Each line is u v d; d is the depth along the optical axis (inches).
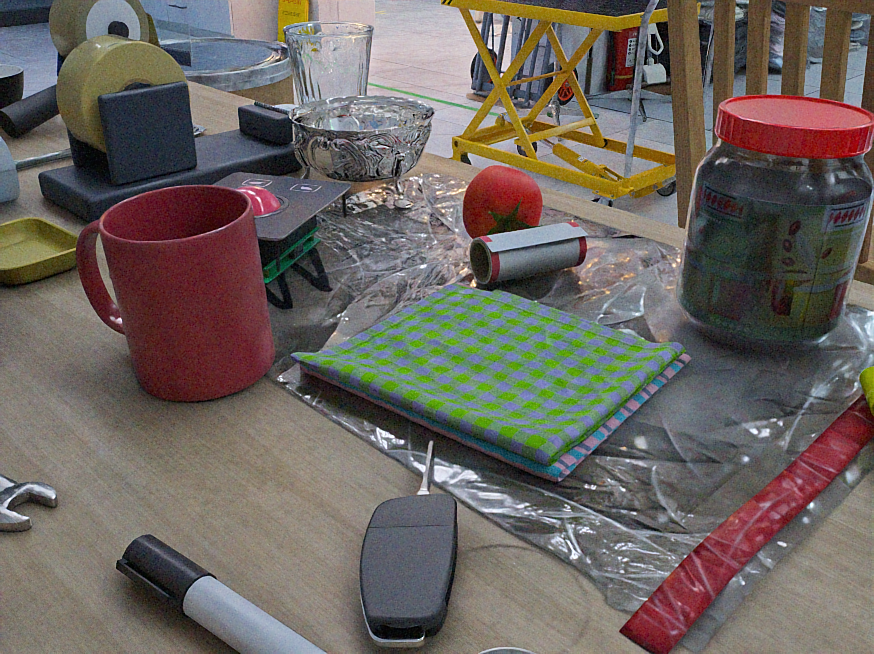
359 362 19.64
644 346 20.52
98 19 37.79
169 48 42.82
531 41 109.33
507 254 23.53
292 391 19.45
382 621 12.96
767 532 15.02
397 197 30.72
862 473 16.92
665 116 157.44
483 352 20.28
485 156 120.13
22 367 20.32
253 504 16.01
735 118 19.18
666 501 16.14
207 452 17.42
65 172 30.13
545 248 24.01
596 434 17.68
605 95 164.15
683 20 46.68
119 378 19.91
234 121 39.82
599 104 165.13
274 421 18.40
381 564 13.91
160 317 17.91
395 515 14.86
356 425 18.28
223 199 19.68
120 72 28.17
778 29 184.04
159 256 17.20
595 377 19.28
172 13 229.22
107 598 13.95
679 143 50.61
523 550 14.97
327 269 25.32
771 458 17.33
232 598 13.09
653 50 165.07
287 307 23.05
